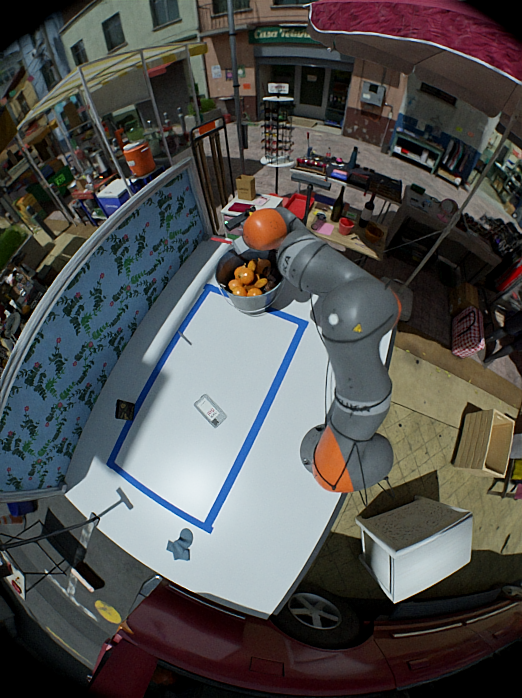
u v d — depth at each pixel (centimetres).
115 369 102.4
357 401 43.6
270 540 73.0
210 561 67.9
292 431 91.8
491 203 346.4
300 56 239.3
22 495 46.0
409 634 40.1
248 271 98.3
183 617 47.4
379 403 42.3
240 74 317.3
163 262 110.9
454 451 148.1
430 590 91.1
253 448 89.2
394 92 247.1
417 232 215.9
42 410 62.5
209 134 116.2
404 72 66.5
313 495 80.8
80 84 82.3
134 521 73.4
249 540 72.9
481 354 182.8
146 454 86.9
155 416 93.9
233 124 453.5
